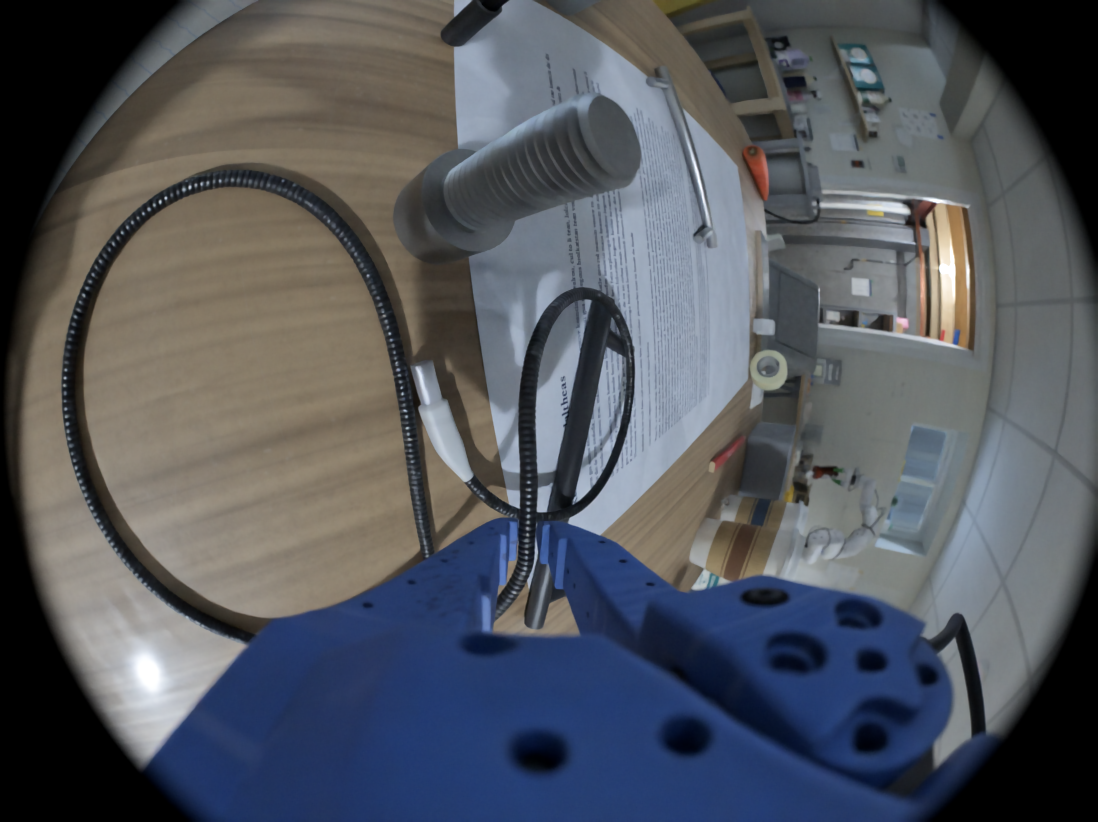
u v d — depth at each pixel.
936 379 1.169
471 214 0.070
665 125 0.186
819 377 1.662
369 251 0.078
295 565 0.071
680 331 0.230
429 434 0.098
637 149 0.052
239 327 0.056
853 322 3.232
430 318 0.096
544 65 0.103
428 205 0.069
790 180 1.204
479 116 0.090
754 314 0.434
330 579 0.080
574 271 0.140
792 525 0.367
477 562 0.058
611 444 0.181
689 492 0.302
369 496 0.089
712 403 0.312
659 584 0.052
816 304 0.926
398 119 0.071
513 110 0.099
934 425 1.210
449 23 0.062
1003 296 0.653
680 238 0.215
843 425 1.666
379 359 0.086
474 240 0.080
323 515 0.078
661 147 0.184
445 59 0.073
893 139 0.921
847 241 2.773
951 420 1.115
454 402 0.107
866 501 1.343
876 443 1.517
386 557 0.094
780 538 0.297
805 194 1.156
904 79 0.617
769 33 1.093
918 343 1.291
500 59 0.087
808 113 1.246
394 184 0.078
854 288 3.128
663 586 0.052
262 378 0.063
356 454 0.085
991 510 0.696
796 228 3.012
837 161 1.261
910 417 1.331
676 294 0.218
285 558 0.069
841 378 1.632
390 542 0.095
